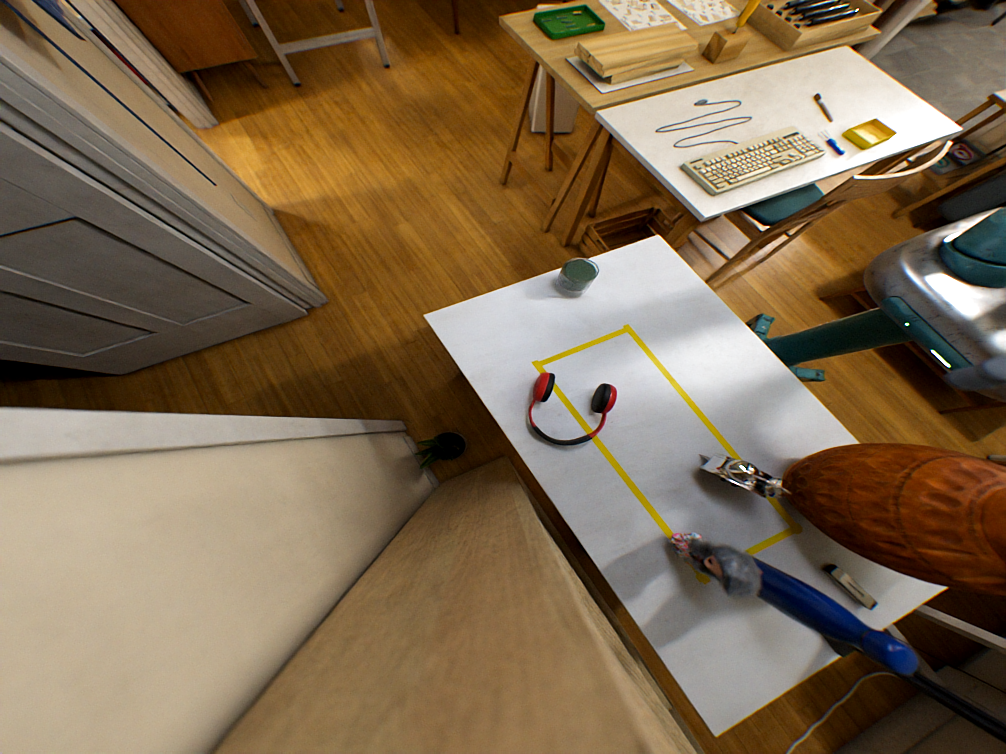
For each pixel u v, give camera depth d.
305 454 0.633
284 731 0.242
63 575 0.246
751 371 0.742
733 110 1.067
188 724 0.257
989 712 1.027
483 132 1.987
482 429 1.459
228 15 1.653
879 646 0.378
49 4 0.596
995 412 1.603
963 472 0.437
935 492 0.430
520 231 1.784
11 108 0.589
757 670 0.573
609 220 1.597
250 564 0.388
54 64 0.687
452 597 0.342
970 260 0.590
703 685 0.563
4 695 0.194
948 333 0.619
